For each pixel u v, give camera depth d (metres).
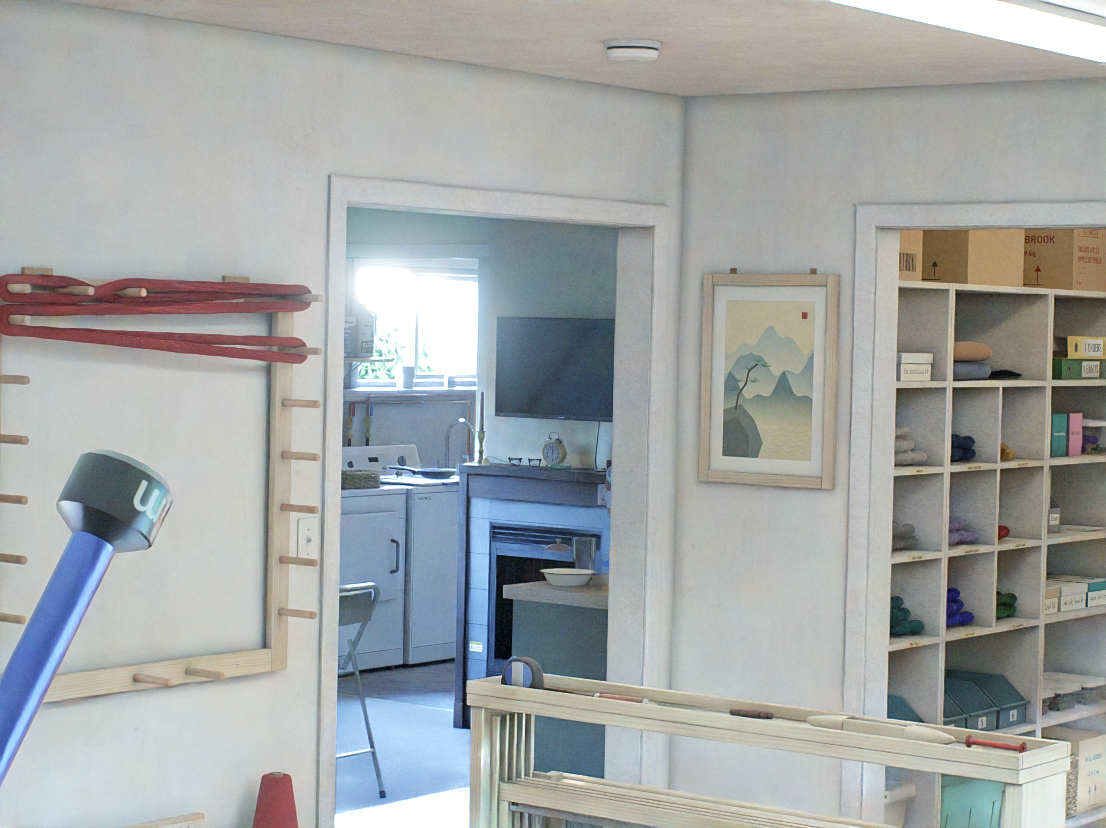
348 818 8.710
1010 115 6.619
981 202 6.675
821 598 7.000
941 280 7.959
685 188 7.264
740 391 7.142
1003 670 8.368
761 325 7.095
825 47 5.908
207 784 5.831
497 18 5.492
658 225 7.162
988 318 8.383
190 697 5.776
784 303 7.047
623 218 7.026
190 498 5.751
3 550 5.321
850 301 6.929
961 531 8.019
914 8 4.686
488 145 6.556
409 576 12.483
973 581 8.062
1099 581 8.744
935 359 7.741
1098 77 6.448
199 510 5.775
